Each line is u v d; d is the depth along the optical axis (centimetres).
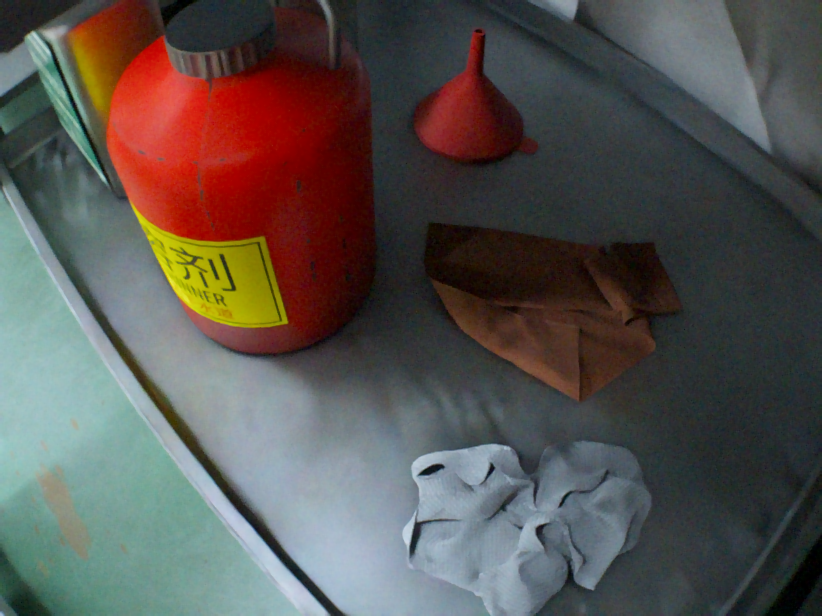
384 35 74.1
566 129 66.8
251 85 35.1
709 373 53.2
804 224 62.2
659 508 47.3
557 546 45.1
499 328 53.9
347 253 46.7
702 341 54.7
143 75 36.7
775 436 50.3
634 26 68.9
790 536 43.3
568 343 53.9
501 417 50.9
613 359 53.4
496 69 71.4
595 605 43.6
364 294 54.4
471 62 58.3
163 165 34.2
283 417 50.3
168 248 41.2
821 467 48.4
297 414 50.5
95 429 64.9
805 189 59.8
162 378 51.5
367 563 45.0
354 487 47.8
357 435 49.8
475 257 57.9
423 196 61.4
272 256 41.2
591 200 62.0
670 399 51.9
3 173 57.8
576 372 51.8
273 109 35.0
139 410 50.7
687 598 43.6
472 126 61.9
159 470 63.2
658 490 48.0
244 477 47.8
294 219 39.2
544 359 52.4
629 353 53.7
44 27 41.9
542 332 54.3
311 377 52.1
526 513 45.7
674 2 62.1
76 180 62.1
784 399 52.0
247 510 46.5
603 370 52.9
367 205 46.4
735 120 66.6
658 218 61.3
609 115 68.4
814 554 59.4
